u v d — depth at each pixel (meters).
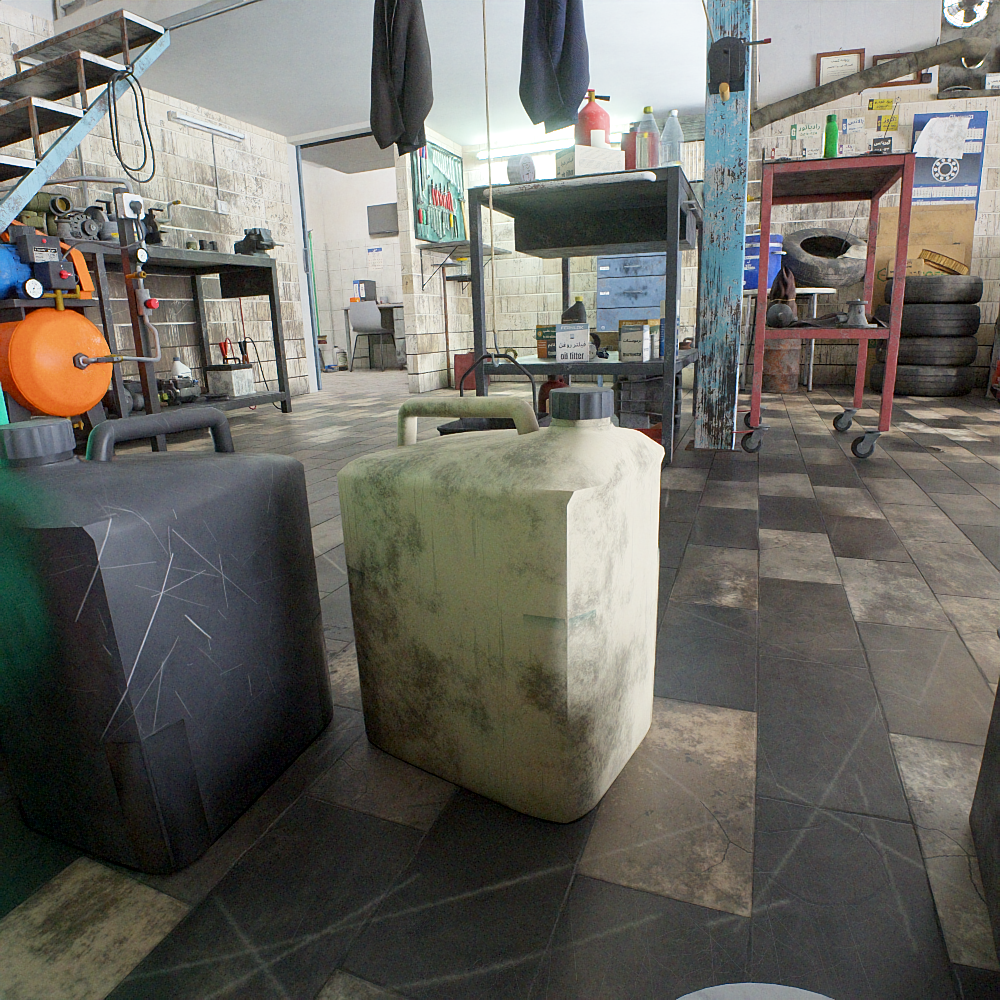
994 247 3.885
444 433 1.872
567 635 0.533
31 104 2.160
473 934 0.481
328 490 1.896
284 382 3.766
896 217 4.032
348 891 0.523
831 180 2.170
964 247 3.909
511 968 0.452
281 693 0.661
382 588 0.633
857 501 1.599
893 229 4.053
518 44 3.152
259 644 0.624
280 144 4.475
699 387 2.257
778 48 4.047
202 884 0.530
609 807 0.611
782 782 0.632
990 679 0.787
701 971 0.442
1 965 0.447
